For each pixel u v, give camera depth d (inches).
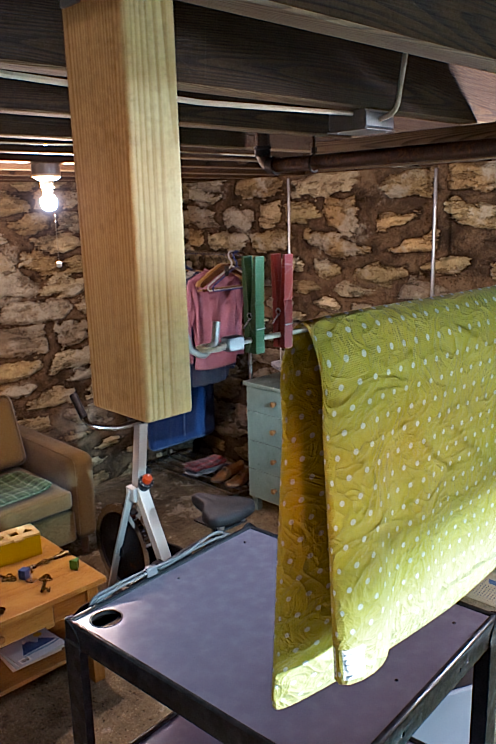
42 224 170.52
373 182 156.12
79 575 109.03
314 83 54.28
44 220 170.63
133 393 17.53
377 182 154.89
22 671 105.84
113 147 16.27
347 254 163.79
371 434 24.38
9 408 158.60
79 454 148.14
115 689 110.06
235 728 43.52
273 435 163.56
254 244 184.84
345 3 31.13
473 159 71.93
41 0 38.34
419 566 27.92
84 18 16.18
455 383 28.25
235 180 187.10
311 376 24.83
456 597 34.55
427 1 35.34
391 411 25.35
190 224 203.61
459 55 38.64
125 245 16.63
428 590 28.64
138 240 16.36
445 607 34.01
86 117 16.84
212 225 195.97
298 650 26.94
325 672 28.19
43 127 73.63
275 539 68.24
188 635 53.15
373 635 25.05
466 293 29.54
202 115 67.30
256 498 173.37
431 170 145.57
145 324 16.84
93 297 18.06
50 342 177.81
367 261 161.16
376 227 157.12
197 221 199.96
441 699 47.78
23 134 72.24
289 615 26.30
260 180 179.67
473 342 28.76
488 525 32.44
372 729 43.12
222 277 167.19
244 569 62.70
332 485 23.26
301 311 178.30
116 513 129.69
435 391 27.15
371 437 24.39
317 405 25.07
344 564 23.88
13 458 156.39
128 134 15.81
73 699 56.47
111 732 100.97
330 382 22.72
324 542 26.37
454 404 28.52
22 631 101.26
